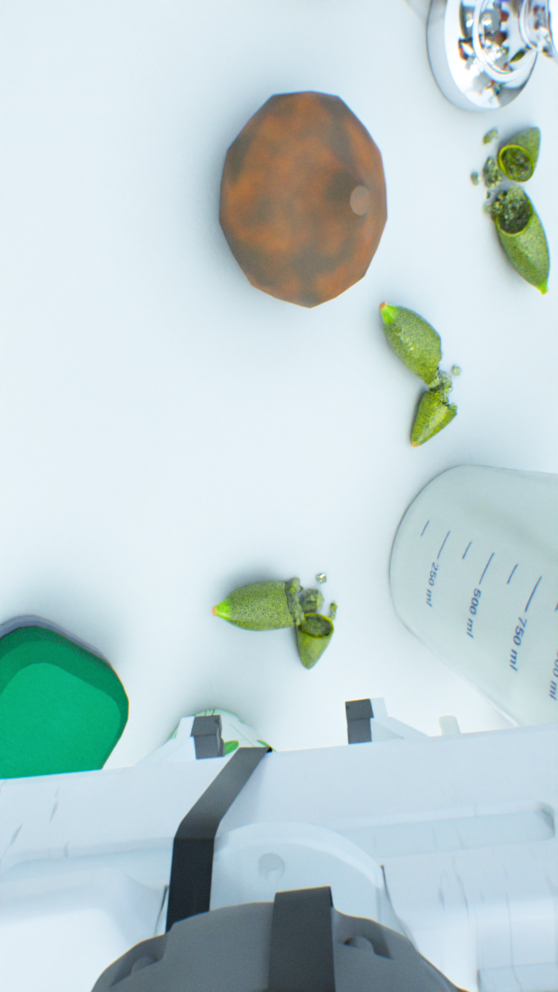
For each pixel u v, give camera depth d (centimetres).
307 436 39.6
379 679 45.4
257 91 34.5
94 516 35.4
